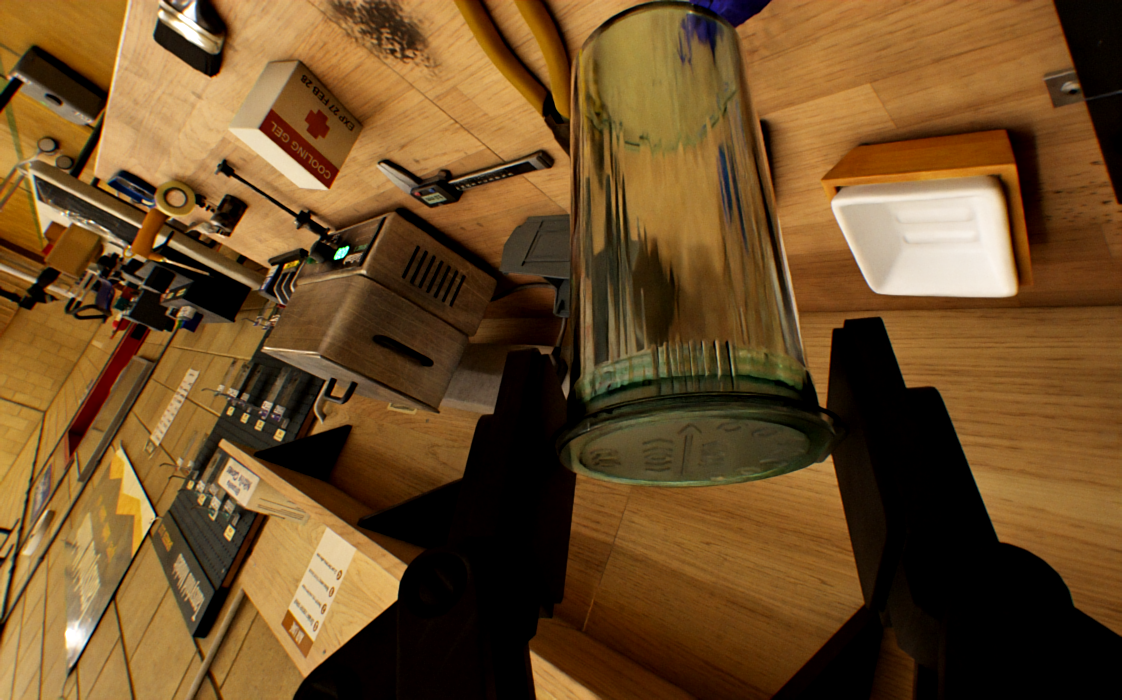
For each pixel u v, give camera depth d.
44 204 2.375
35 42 2.857
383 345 0.733
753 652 0.505
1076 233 0.389
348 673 0.089
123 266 3.067
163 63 0.635
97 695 1.738
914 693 0.086
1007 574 0.073
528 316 0.985
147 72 0.668
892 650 0.438
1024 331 0.472
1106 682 0.068
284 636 1.079
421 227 0.796
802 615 0.491
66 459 5.191
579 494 0.728
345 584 1.013
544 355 0.116
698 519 0.598
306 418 1.513
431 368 0.772
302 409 1.539
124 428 3.738
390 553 0.643
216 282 2.326
